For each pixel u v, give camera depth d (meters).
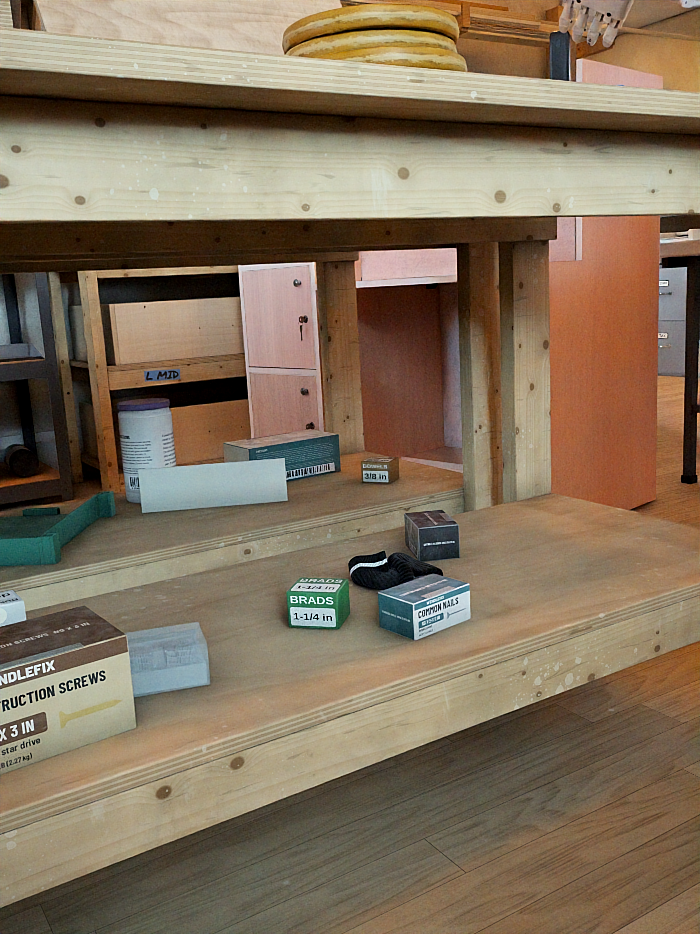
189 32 1.167
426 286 3.118
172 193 0.736
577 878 1.045
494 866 1.074
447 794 1.228
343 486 1.860
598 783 1.235
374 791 1.245
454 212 0.887
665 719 1.400
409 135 0.847
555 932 0.962
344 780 1.277
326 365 2.172
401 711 0.941
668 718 1.403
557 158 0.947
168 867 1.107
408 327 3.080
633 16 8.982
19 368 2.917
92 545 1.519
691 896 1.006
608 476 2.520
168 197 0.734
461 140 0.879
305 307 2.823
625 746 1.327
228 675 0.970
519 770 1.278
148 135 0.719
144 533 1.577
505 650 1.008
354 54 0.827
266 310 2.967
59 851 0.764
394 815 1.187
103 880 1.090
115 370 3.032
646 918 0.976
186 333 3.151
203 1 1.201
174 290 3.689
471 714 0.994
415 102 0.769
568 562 1.286
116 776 0.782
